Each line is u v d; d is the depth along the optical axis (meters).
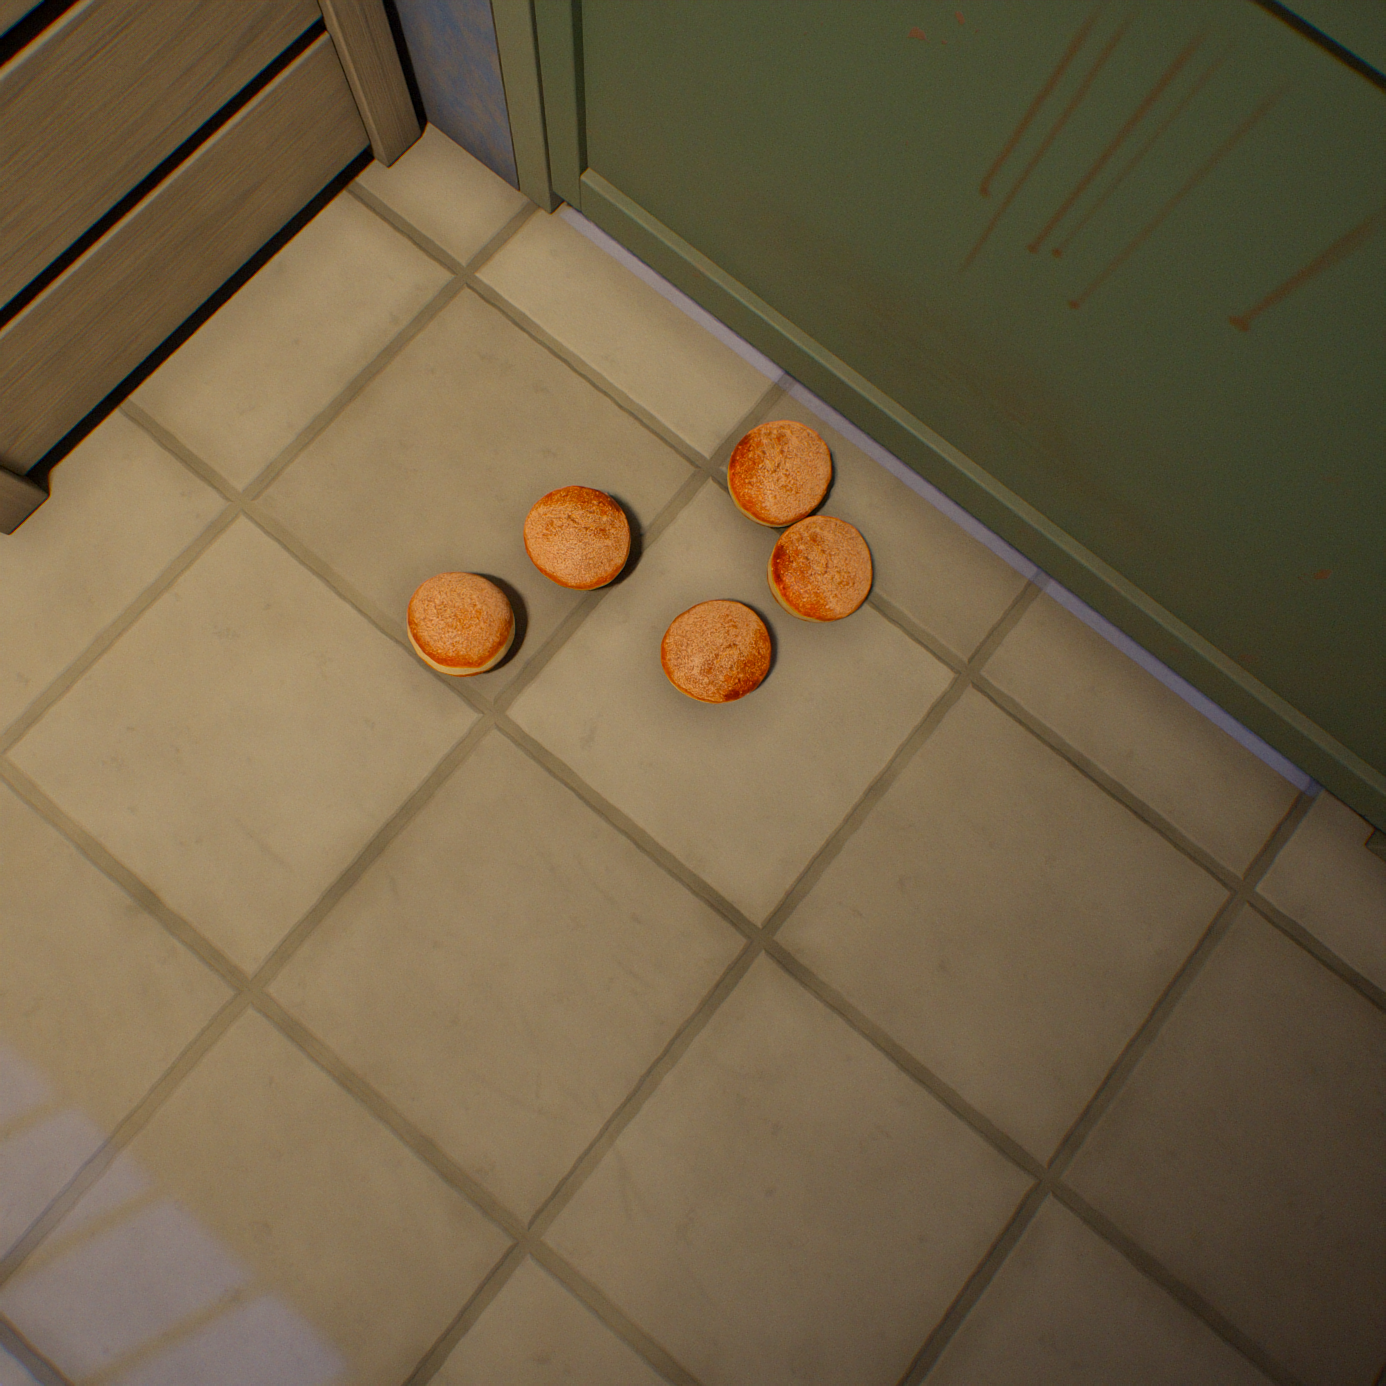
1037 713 0.610
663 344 0.647
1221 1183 0.563
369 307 0.643
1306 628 0.479
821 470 0.578
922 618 0.619
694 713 0.601
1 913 0.563
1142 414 0.434
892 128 0.396
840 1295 0.543
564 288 0.652
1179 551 0.499
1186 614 0.543
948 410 0.539
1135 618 0.567
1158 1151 0.564
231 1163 0.543
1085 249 0.379
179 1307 0.529
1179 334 0.382
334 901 0.572
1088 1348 0.543
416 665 0.600
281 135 0.572
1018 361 0.463
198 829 0.576
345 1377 0.526
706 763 0.596
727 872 0.584
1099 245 0.373
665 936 0.576
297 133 0.581
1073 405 0.461
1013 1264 0.550
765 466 0.574
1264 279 0.336
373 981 0.564
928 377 0.526
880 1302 0.543
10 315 0.509
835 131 0.420
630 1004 0.568
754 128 0.456
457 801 0.586
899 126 0.393
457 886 0.576
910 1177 0.556
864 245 0.471
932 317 0.480
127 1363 0.523
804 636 0.614
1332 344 0.339
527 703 0.598
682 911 0.579
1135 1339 0.545
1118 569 0.553
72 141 0.464
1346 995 0.586
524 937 0.572
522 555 0.616
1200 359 0.385
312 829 0.579
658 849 0.585
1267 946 0.589
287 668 0.596
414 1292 0.535
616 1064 0.561
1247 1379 0.544
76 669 0.591
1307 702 0.532
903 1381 0.536
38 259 0.493
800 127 0.433
